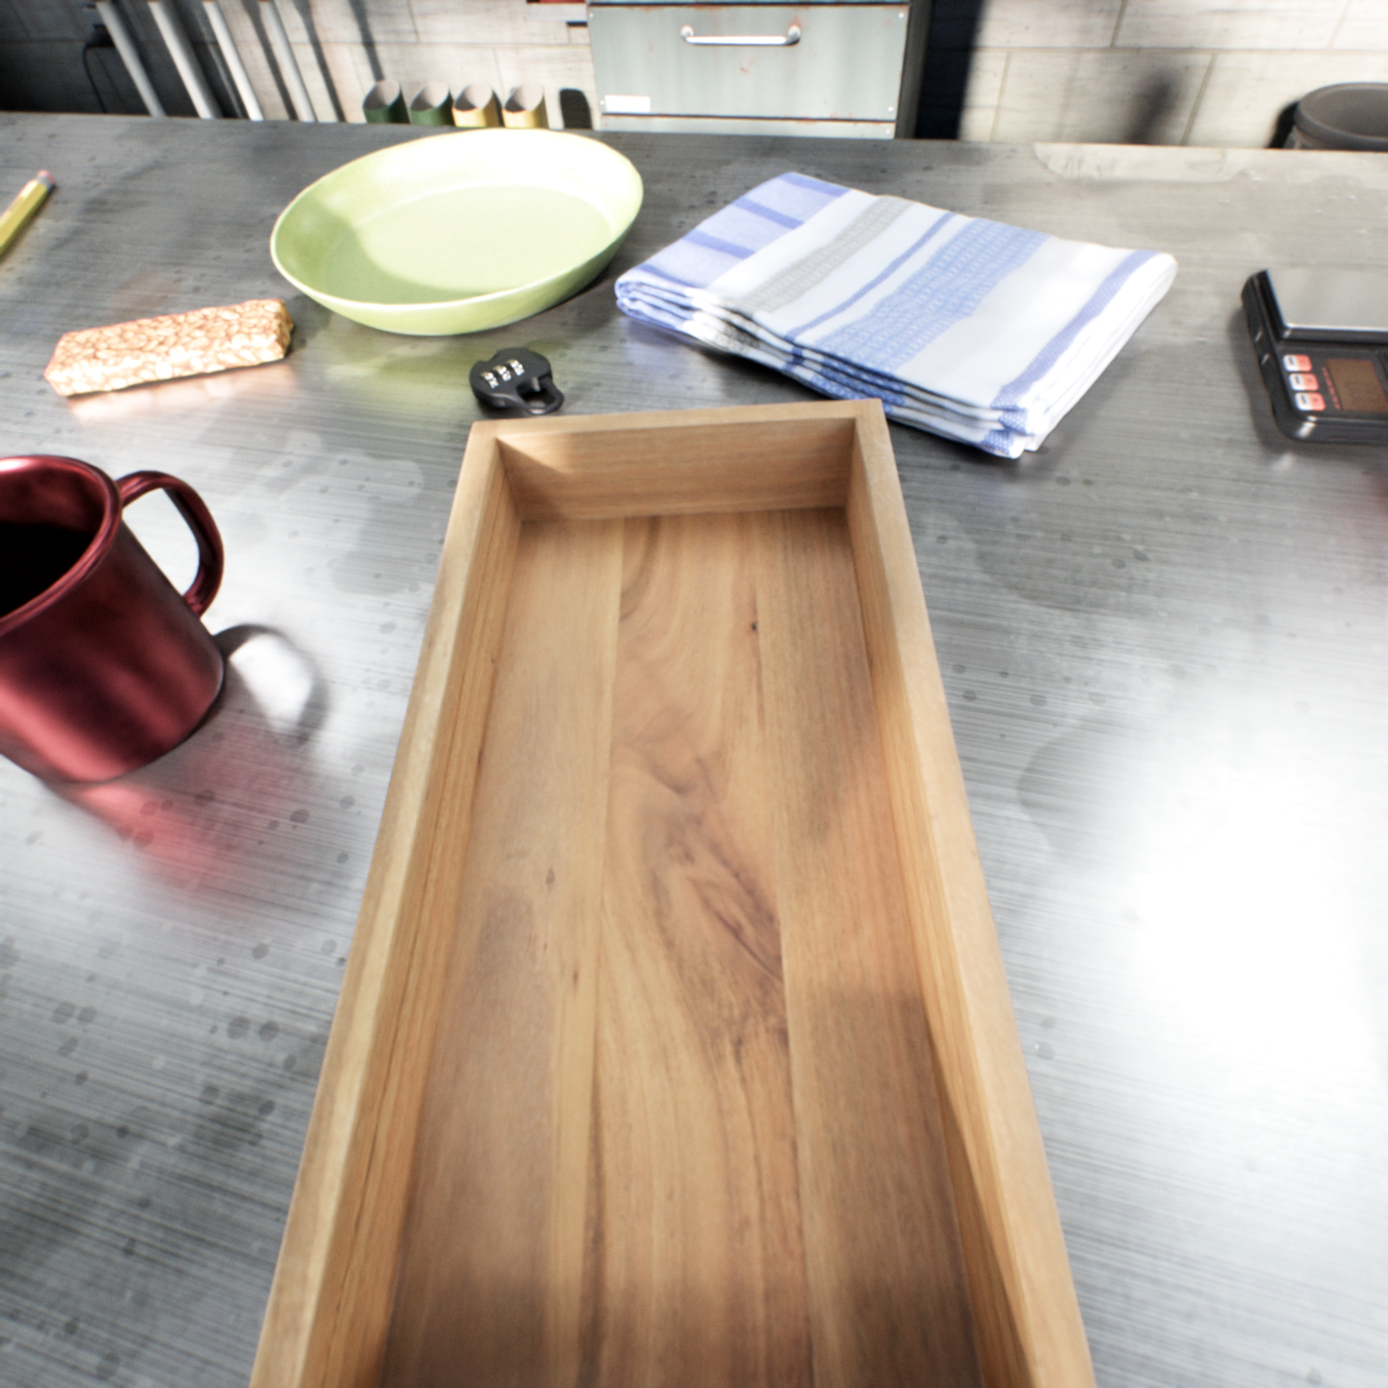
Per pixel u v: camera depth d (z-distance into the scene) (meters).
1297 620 0.302
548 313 0.459
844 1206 0.200
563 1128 0.214
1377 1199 0.202
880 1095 0.213
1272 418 0.366
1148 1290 0.195
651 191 0.534
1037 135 1.955
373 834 0.280
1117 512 0.340
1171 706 0.285
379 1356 0.188
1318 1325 0.189
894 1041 0.220
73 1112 0.235
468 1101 0.219
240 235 0.541
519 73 2.137
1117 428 0.370
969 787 0.273
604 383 0.418
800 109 1.470
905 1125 0.209
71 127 0.674
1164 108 1.854
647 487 0.332
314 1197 0.171
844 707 0.282
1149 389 0.384
